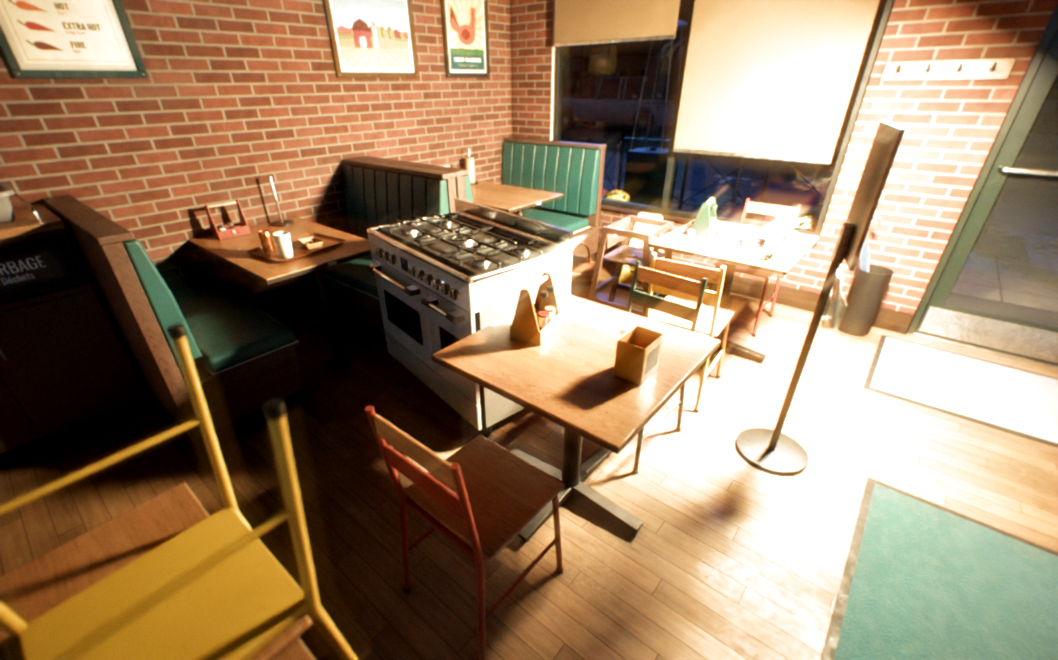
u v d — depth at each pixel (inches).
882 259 126.93
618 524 75.29
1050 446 89.96
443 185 115.33
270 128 122.21
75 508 79.44
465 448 65.02
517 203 146.34
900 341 125.89
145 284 75.29
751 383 109.79
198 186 114.13
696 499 79.59
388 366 118.28
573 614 62.65
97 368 92.53
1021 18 96.25
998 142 105.98
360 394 107.72
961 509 77.11
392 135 149.71
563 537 73.26
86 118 95.72
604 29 148.68
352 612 63.23
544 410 53.90
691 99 140.13
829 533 73.33
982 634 59.53
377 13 133.47
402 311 99.74
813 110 122.24
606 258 129.86
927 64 106.87
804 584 65.98
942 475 83.74
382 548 71.90
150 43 99.51
